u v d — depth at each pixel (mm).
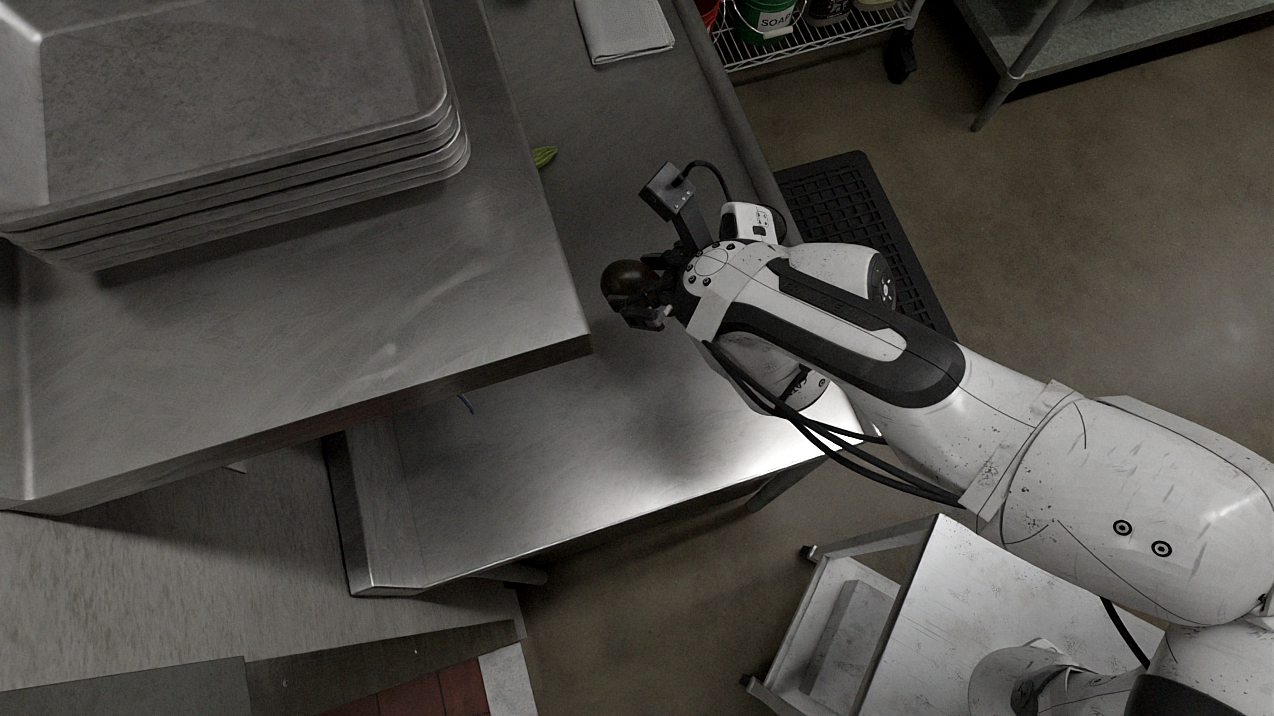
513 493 974
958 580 976
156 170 371
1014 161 2206
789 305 508
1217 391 1952
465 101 443
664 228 1118
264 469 643
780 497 1846
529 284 400
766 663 1709
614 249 1105
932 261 2086
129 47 398
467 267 403
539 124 1185
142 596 438
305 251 406
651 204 683
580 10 1248
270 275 401
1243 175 2191
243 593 548
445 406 1016
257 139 378
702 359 1043
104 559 416
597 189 1142
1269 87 2305
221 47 398
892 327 460
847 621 1442
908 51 2198
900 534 1128
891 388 439
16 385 373
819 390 619
